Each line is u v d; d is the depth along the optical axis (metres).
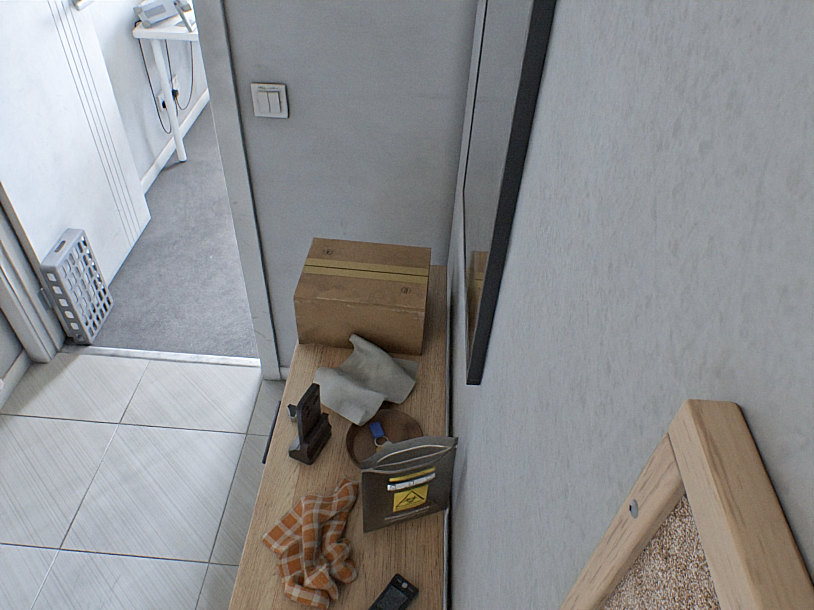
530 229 0.503
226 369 2.273
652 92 0.248
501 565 0.526
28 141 1.974
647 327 0.237
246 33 1.385
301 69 1.437
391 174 1.623
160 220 2.941
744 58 0.176
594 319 0.308
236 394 2.190
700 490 0.153
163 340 2.367
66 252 2.124
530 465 0.437
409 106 1.486
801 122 0.147
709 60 0.199
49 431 2.042
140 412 2.115
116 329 2.400
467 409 0.919
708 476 0.150
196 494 1.896
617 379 0.268
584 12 0.370
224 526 1.824
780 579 0.130
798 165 0.147
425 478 0.909
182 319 2.455
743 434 0.157
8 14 1.827
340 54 1.407
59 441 2.015
